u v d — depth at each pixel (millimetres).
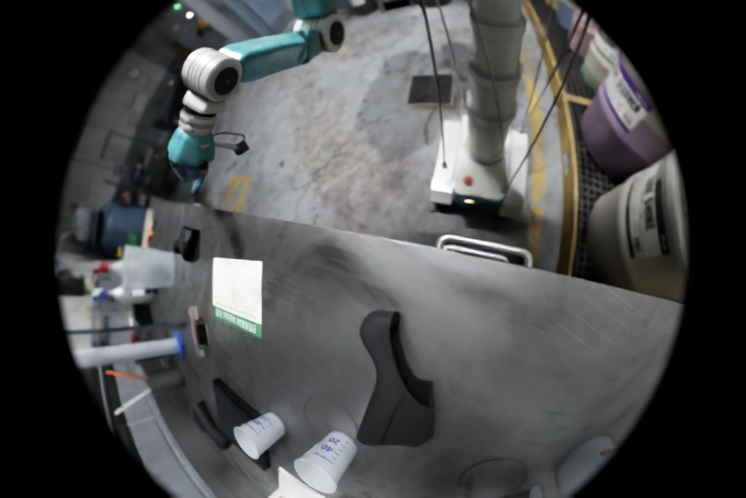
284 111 1665
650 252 262
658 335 69
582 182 660
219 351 290
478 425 135
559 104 741
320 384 201
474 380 144
